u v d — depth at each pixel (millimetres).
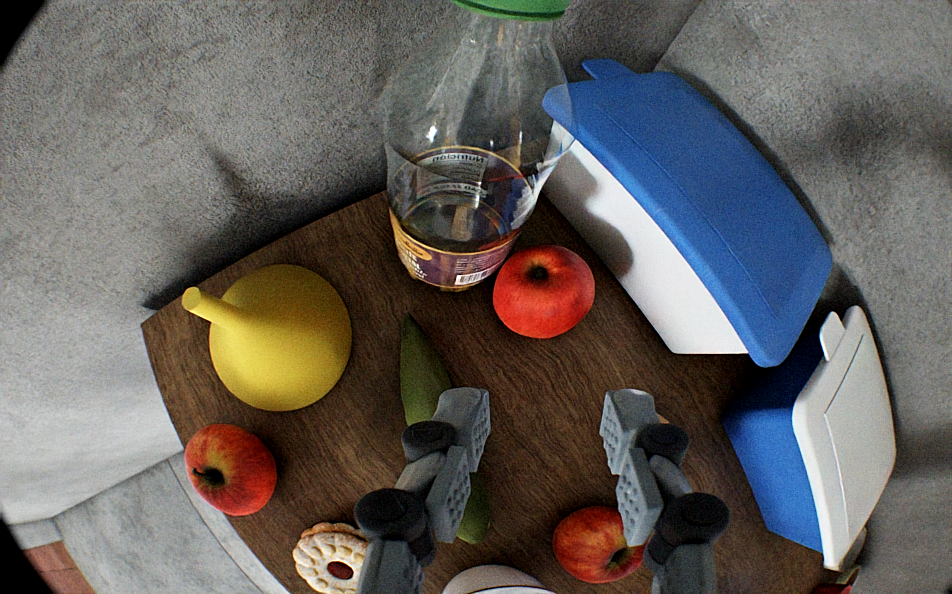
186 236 189
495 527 208
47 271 88
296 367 195
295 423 207
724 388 279
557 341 264
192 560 592
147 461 615
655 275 236
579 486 229
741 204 199
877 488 153
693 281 203
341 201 285
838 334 190
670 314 247
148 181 126
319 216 285
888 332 203
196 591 521
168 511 649
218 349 183
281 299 195
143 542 528
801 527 177
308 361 201
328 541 159
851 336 193
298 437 204
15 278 59
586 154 216
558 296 206
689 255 180
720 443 260
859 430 166
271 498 182
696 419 264
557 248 223
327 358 212
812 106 188
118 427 325
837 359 181
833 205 222
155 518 610
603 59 230
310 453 202
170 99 96
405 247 196
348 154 234
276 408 200
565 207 284
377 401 225
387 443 217
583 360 262
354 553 159
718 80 256
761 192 211
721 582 208
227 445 148
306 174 226
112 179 101
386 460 212
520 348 257
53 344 121
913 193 135
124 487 604
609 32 224
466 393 94
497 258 207
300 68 138
